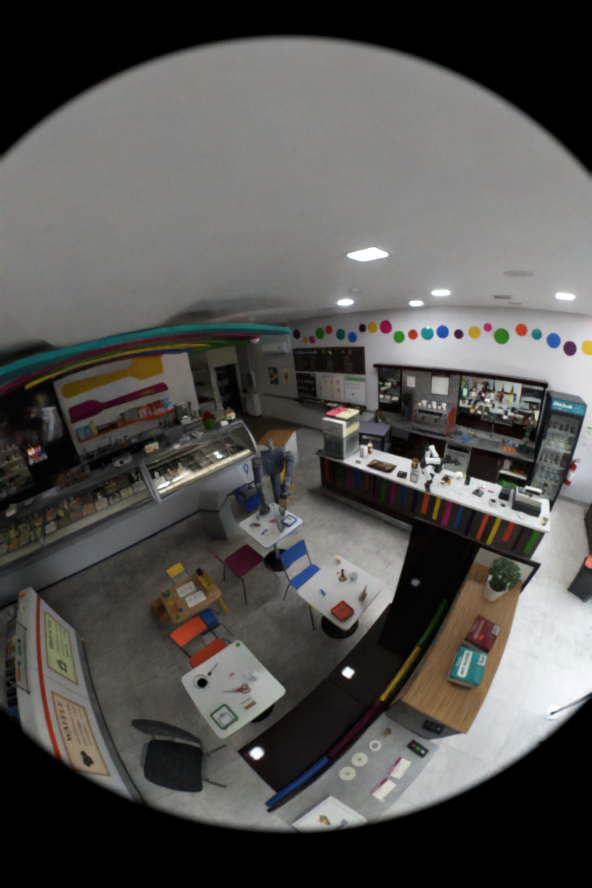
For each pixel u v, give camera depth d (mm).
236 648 1539
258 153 164
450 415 4019
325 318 5709
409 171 189
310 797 440
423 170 181
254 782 786
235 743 1135
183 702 1474
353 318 5159
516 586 991
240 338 2787
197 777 642
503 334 3076
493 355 3337
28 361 875
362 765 587
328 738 980
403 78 54
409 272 1377
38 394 3827
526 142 70
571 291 1034
